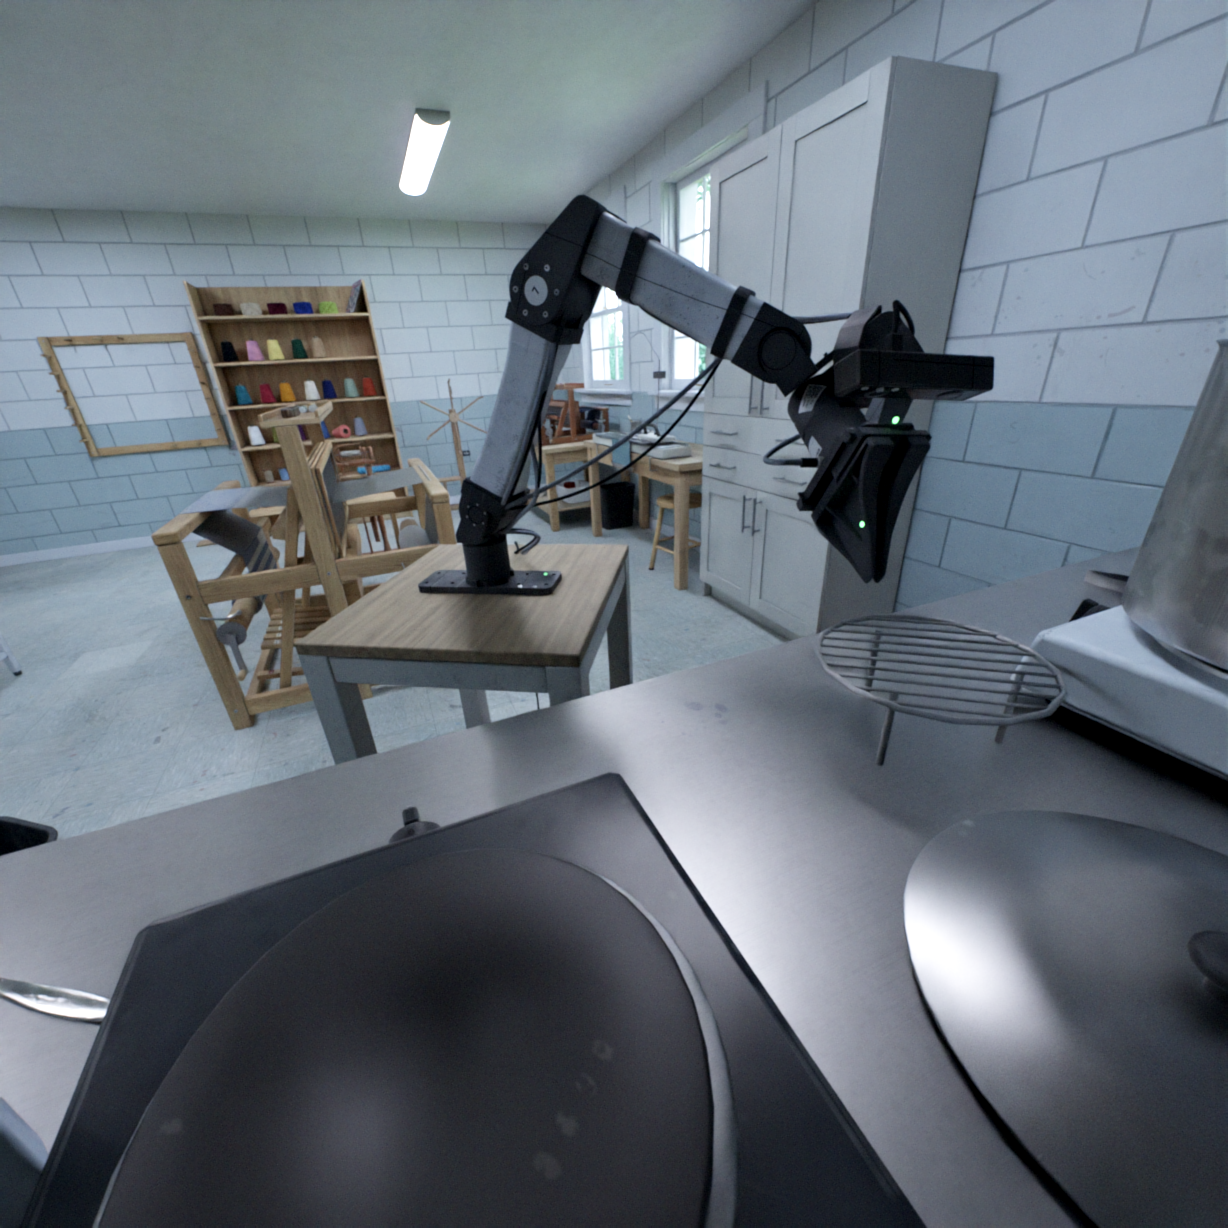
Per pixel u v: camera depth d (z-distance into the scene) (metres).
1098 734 0.441
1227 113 1.235
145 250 4.061
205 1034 0.193
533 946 0.215
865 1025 0.260
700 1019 0.196
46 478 4.337
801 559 2.229
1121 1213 0.193
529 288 0.552
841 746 0.445
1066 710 0.470
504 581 0.758
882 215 1.636
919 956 0.280
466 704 1.097
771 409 2.194
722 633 2.617
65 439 4.292
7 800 1.806
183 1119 0.170
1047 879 0.305
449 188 3.902
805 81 2.223
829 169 1.728
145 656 2.748
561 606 0.699
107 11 1.907
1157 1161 0.201
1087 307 1.539
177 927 0.248
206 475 4.729
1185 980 0.251
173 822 0.409
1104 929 0.276
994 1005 0.253
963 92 1.586
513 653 0.592
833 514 0.502
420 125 2.801
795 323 0.497
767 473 2.299
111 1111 0.185
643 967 0.205
